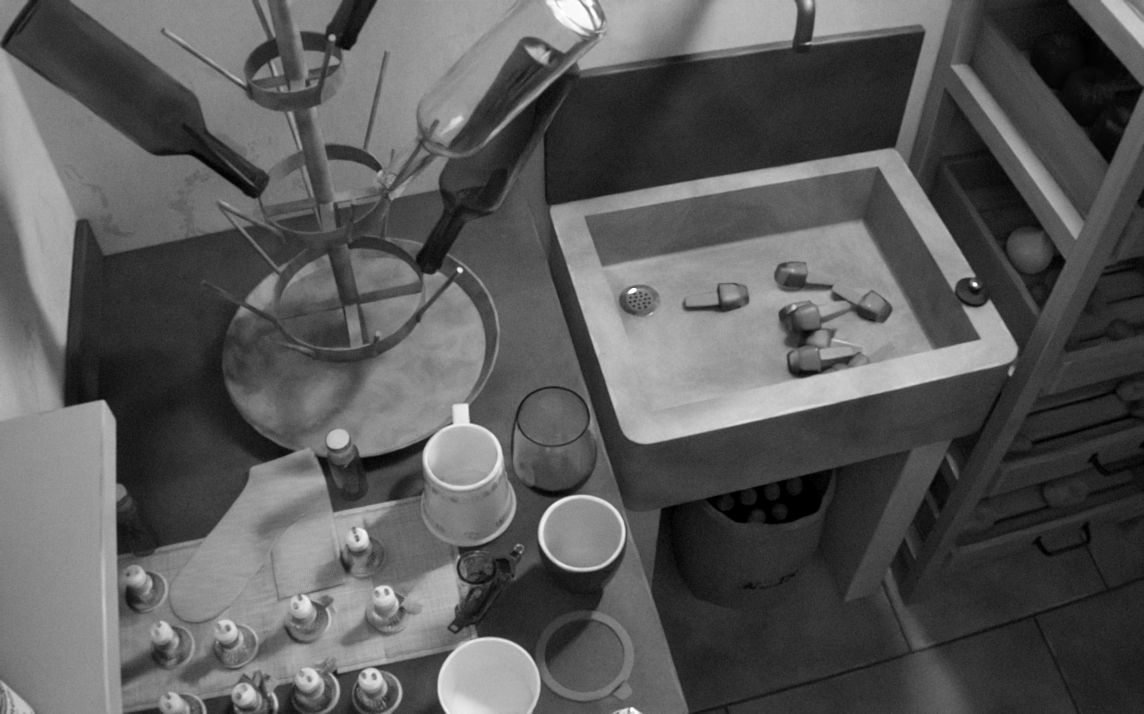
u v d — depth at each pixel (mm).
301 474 1200
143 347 1323
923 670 1943
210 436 1242
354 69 1308
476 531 1138
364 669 1070
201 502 1188
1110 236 1230
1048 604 2016
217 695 1049
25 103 1211
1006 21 1447
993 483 1673
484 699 1045
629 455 1337
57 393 1175
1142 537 2098
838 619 2012
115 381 1291
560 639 1091
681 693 1055
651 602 1115
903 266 1587
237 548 1149
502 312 1352
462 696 1046
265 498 1187
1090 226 1241
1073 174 1309
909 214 1539
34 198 1207
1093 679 1915
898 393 1362
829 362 1495
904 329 1557
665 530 2135
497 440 1120
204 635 1089
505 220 1449
